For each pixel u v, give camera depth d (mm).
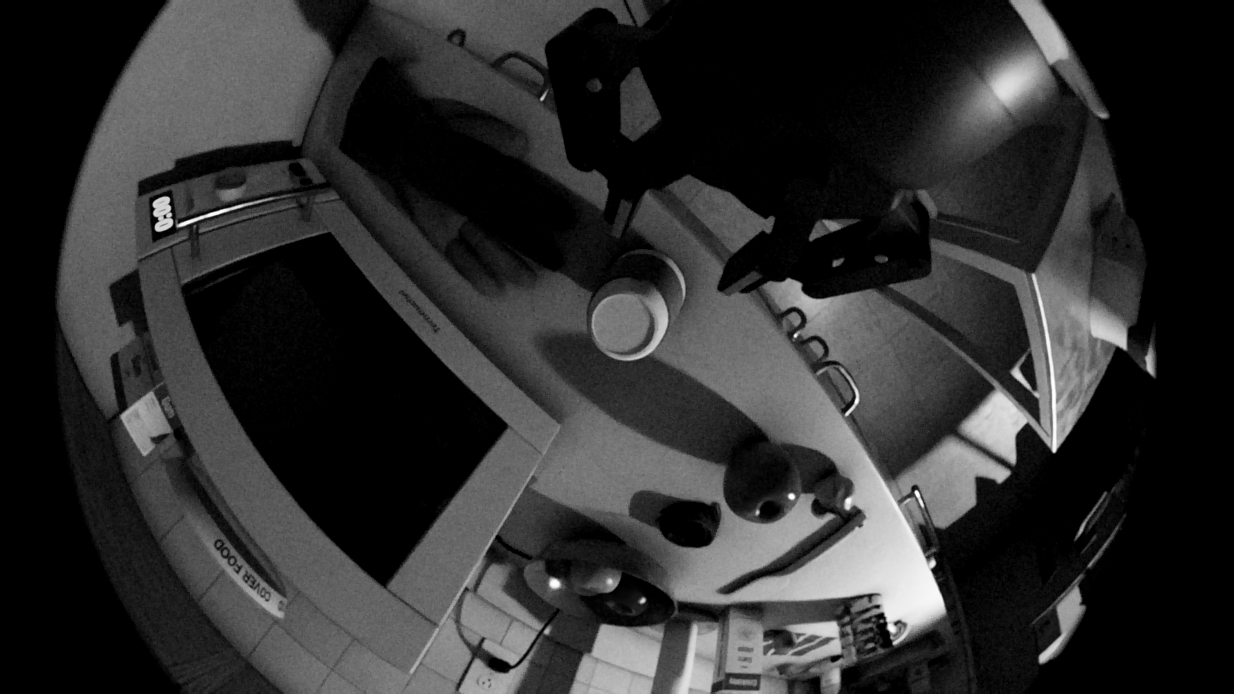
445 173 253
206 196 153
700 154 81
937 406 1042
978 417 973
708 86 66
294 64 202
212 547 95
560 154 256
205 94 105
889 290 804
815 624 455
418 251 330
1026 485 918
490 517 229
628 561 363
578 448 378
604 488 395
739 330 278
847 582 380
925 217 74
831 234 116
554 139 252
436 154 248
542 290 311
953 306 880
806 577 390
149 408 89
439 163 250
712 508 364
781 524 354
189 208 132
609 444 364
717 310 276
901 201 65
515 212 287
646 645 573
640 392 327
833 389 651
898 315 982
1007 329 786
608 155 116
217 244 157
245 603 176
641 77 921
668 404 324
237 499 101
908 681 508
